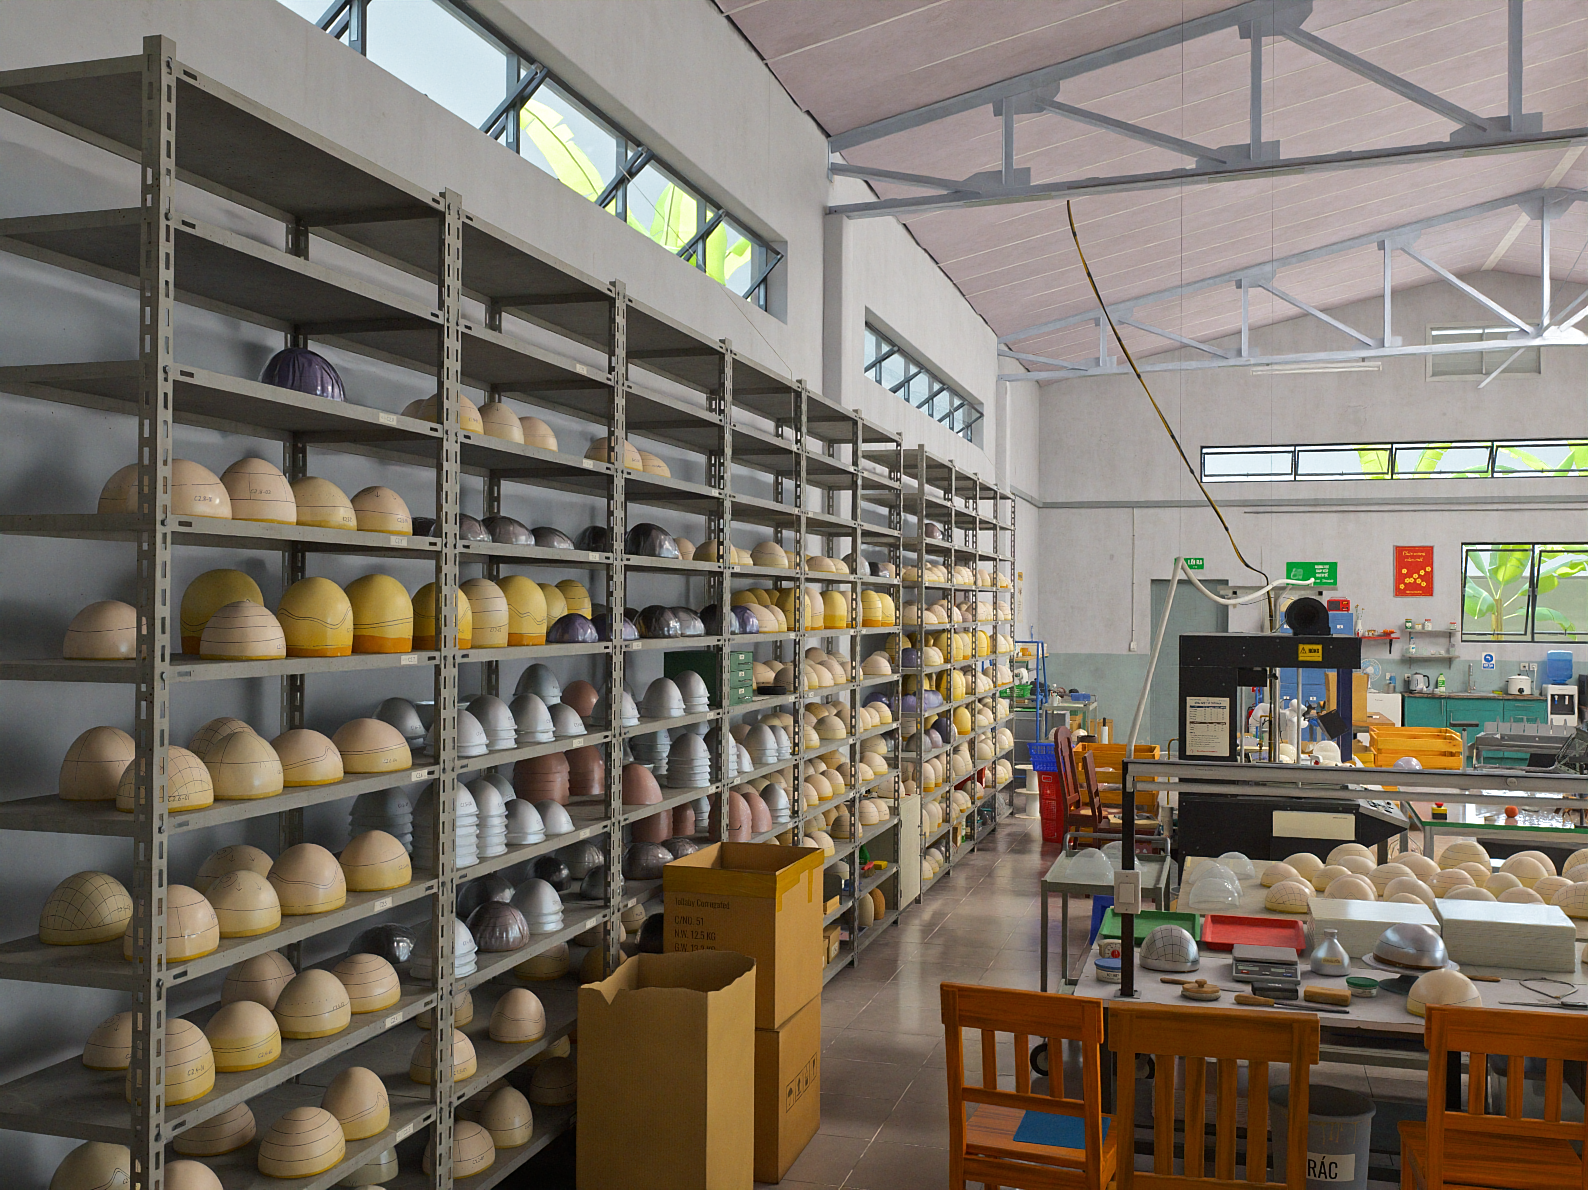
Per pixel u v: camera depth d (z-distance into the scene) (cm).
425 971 367.1
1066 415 1888.7
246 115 295.0
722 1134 411.9
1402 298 1775.1
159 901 272.5
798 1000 491.0
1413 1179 396.4
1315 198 1273.9
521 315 490.4
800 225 845.4
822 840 708.2
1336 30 899.7
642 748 574.0
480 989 460.9
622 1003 404.6
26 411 303.1
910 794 900.8
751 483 761.3
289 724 370.8
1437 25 927.1
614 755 454.8
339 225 380.8
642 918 545.1
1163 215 1228.4
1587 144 791.4
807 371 860.8
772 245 824.7
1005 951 786.0
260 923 293.2
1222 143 1071.1
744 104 747.5
